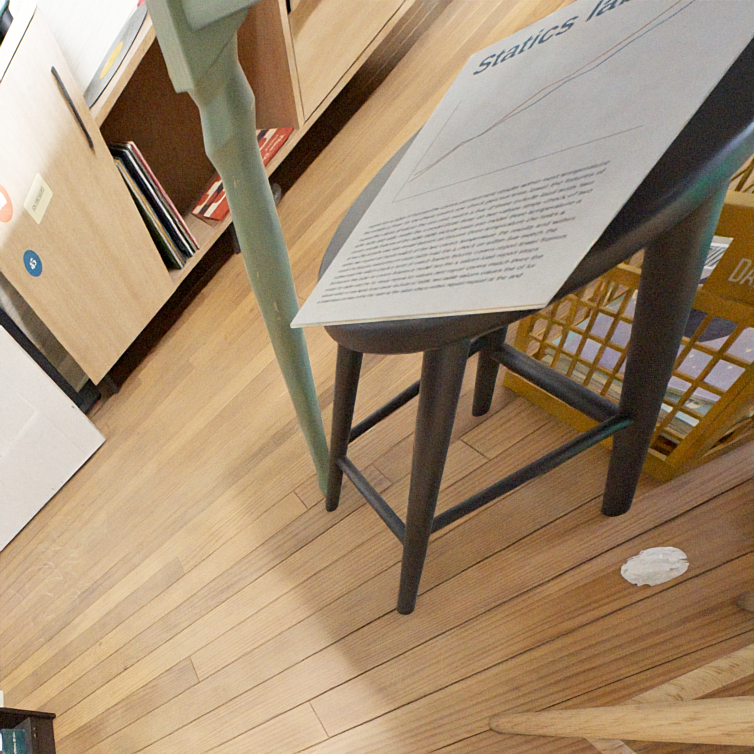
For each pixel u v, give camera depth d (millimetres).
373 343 292
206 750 751
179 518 1028
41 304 1173
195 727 784
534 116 248
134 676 945
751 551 412
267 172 1104
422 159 298
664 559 417
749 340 427
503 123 262
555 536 517
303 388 532
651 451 462
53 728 1085
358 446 752
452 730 520
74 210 1031
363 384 791
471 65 297
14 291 1444
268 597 772
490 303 228
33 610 1383
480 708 509
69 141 933
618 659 445
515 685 494
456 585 571
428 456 357
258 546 830
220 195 1212
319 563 725
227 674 776
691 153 190
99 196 1025
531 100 254
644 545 461
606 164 211
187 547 974
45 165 952
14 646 1387
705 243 251
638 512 473
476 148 269
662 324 292
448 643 555
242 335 1111
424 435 342
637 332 305
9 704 1280
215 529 929
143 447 1261
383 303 278
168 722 832
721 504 433
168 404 1248
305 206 1117
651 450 462
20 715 1002
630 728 281
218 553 898
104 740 940
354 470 562
